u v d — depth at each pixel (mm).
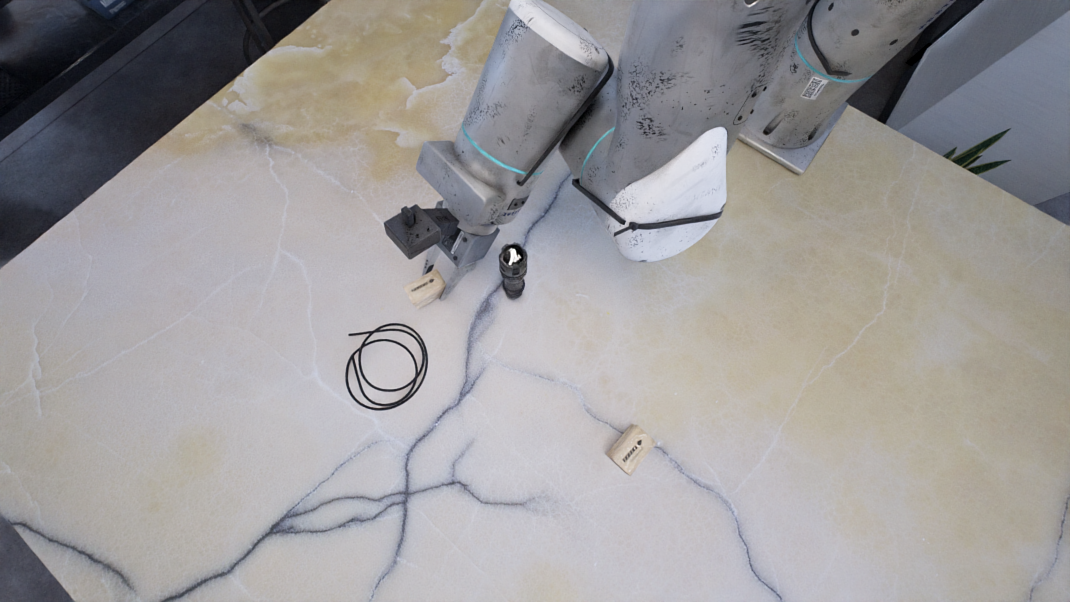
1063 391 528
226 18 1694
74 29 1223
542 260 574
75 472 489
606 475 494
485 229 430
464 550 469
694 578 463
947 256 582
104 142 1514
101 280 560
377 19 700
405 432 506
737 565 468
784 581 463
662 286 565
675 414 515
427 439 504
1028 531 481
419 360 532
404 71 669
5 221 1417
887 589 462
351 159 619
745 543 474
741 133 626
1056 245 589
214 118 638
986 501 490
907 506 487
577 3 716
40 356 529
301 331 542
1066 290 569
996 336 549
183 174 609
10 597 1097
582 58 292
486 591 458
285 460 495
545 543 472
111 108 1558
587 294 560
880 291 566
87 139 1517
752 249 582
